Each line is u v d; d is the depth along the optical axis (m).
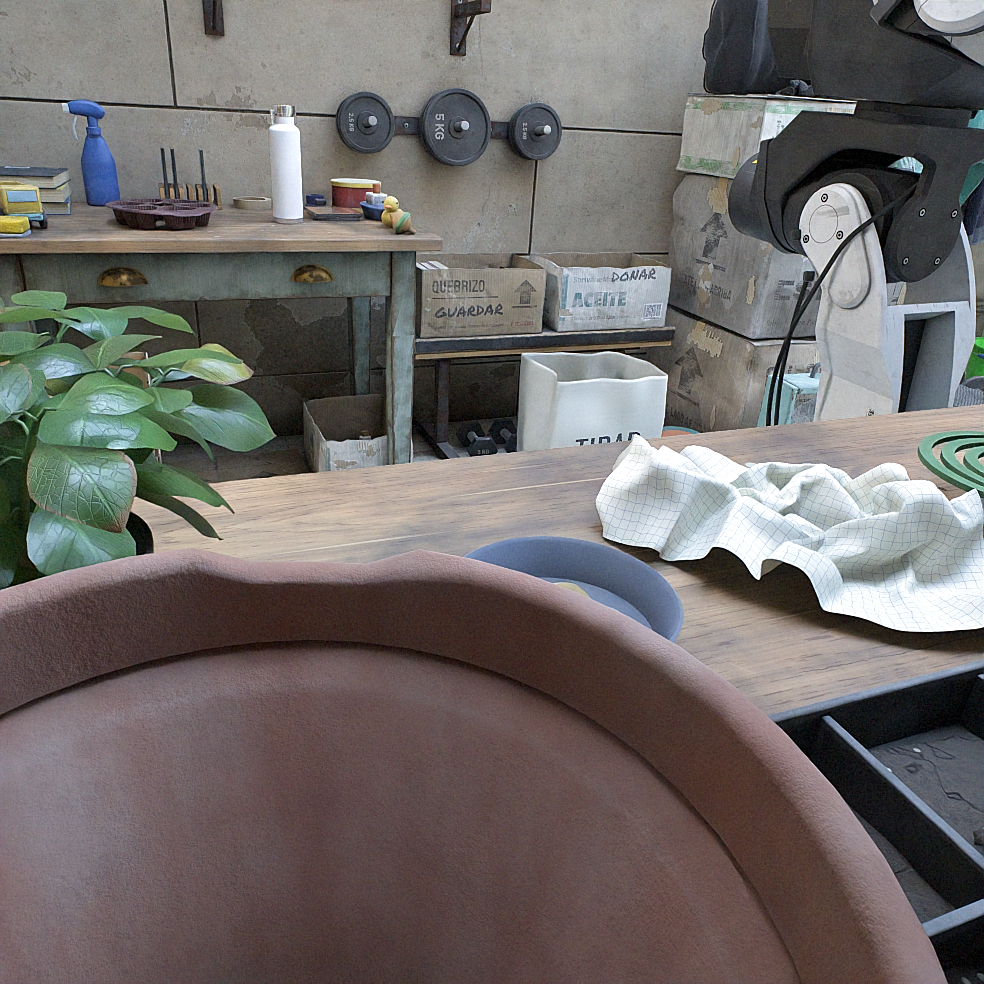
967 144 0.844
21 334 0.257
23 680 0.138
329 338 2.652
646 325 2.630
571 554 0.375
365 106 2.319
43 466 0.177
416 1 2.322
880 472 0.424
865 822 0.212
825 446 0.564
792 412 2.265
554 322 2.529
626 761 0.139
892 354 0.882
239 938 0.167
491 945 0.158
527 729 0.148
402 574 0.154
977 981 0.175
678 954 0.120
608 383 2.232
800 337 2.542
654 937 0.126
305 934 0.170
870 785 0.209
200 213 1.850
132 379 0.262
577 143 2.676
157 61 2.157
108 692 0.148
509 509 0.449
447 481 0.477
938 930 0.166
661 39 2.630
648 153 2.784
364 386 2.598
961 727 0.251
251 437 0.290
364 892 0.168
